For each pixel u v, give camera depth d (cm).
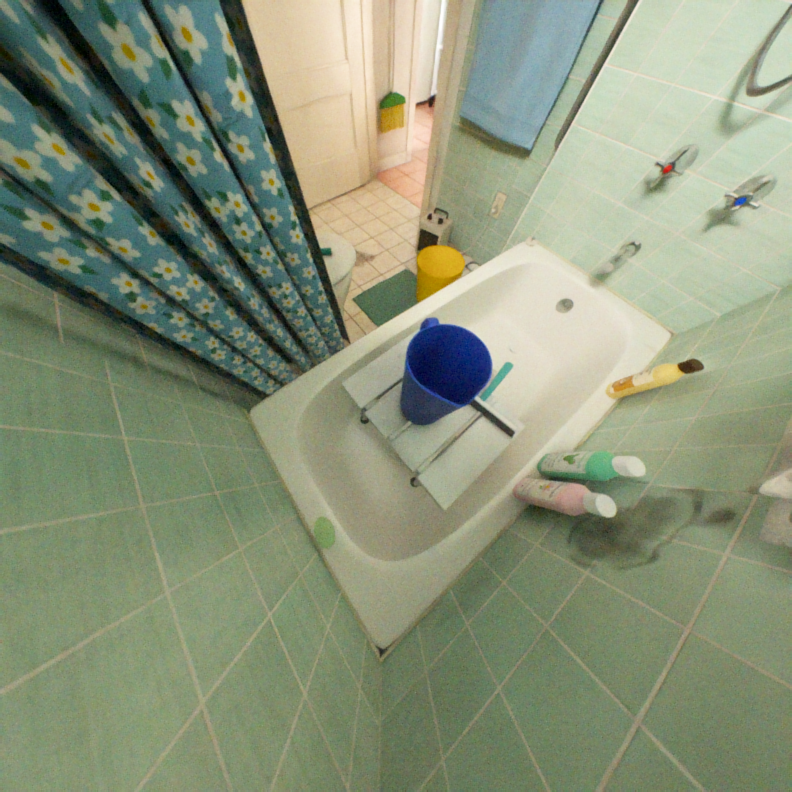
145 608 17.3
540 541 38.8
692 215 55.1
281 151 28.6
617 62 50.5
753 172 45.4
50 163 16.0
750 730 13.1
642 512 30.2
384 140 169.1
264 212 28.2
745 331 46.9
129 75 15.6
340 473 71.0
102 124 16.3
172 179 22.9
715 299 60.0
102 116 16.1
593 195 67.8
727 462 27.6
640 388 53.6
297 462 54.2
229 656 20.2
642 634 20.2
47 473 17.1
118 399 27.1
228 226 26.8
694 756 13.7
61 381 22.3
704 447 31.6
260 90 23.5
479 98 83.0
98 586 15.7
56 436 19.1
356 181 169.1
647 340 69.9
